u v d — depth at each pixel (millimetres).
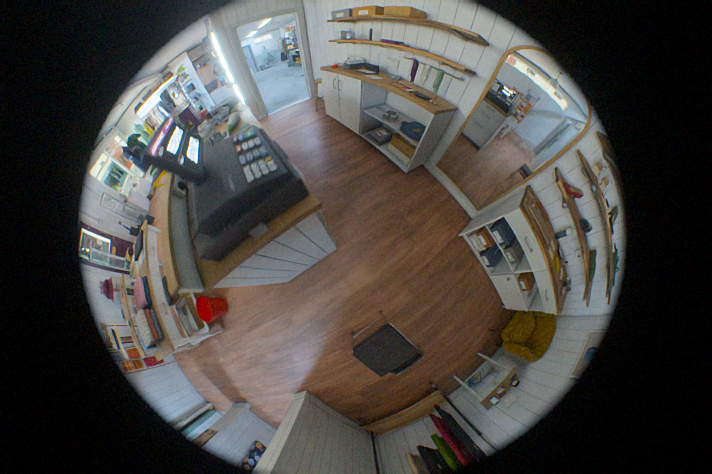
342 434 505
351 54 938
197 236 346
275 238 491
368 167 1621
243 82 1147
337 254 1359
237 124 661
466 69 369
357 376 1022
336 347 1120
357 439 475
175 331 511
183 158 185
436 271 1314
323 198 1510
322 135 1784
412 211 1478
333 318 1202
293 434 309
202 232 300
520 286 844
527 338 652
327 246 1070
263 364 1017
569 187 255
